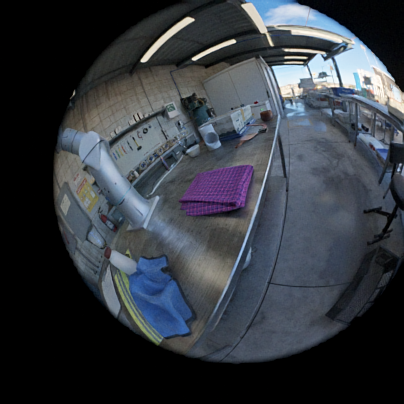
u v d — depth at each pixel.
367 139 0.888
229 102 3.412
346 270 0.406
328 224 0.813
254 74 2.499
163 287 0.132
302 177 1.399
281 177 1.220
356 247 0.488
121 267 0.129
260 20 0.494
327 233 0.757
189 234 0.247
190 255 0.200
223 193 0.287
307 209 1.041
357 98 0.767
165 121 2.196
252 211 0.243
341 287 0.317
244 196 0.273
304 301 0.400
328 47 0.949
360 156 1.141
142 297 0.075
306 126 2.640
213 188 0.318
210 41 1.374
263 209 0.997
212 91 3.268
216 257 0.184
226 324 0.302
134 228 0.314
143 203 0.369
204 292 0.129
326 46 0.953
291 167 1.632
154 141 1.999
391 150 0.226
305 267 0.635
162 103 2.028
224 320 0.333
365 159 1.046
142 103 1.571
